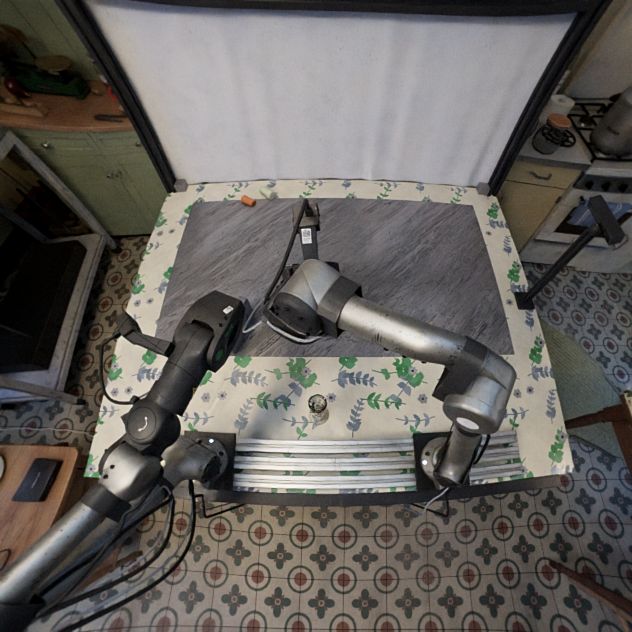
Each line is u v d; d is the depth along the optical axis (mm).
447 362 304
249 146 1011
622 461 1485
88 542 379
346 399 800
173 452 566
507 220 1637
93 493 355
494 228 1070
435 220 1071
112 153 1408
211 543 1306
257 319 890
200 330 486
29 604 296
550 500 1403
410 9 627
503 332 889
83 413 1542
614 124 1183
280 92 841
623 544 1323
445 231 1050
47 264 1595
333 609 1203
